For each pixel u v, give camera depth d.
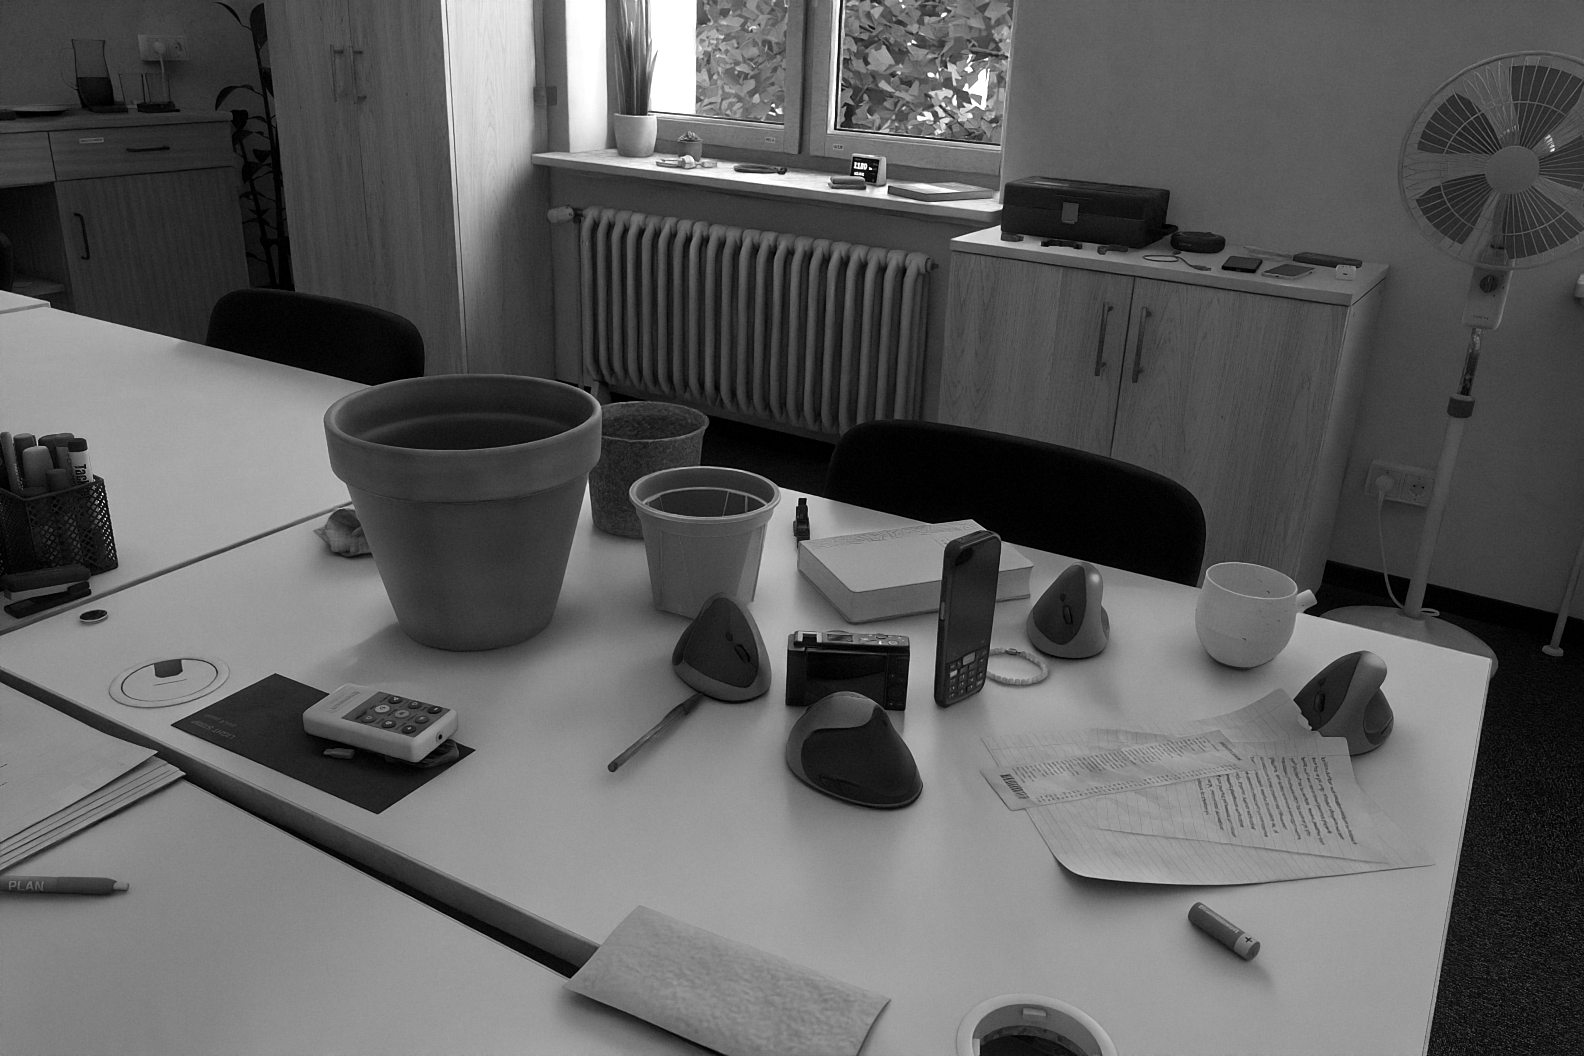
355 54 3.916
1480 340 2.630
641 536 1.457
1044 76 3.241
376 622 1.241
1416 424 3.013
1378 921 0.883
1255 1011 0.798
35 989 0.787
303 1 3.969
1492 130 2.429
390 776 0.998
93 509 1.292
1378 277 2.832
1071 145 3.256
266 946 0.830
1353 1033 0.784
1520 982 1.899
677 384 3.998
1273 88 2.965
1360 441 3.092
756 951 0.829
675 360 3.968
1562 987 1.892
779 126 3.960
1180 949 0.849
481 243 4.012
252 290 2.156
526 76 4.010
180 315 4.234
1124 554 1.462
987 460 1.557
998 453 1.551
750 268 3.772
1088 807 0.996
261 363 2.064
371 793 0.976
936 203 3.367
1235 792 1.021
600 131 4.235
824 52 3.788
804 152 3.949
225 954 0.821
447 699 1.112
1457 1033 1.797
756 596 1.329
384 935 0.843
